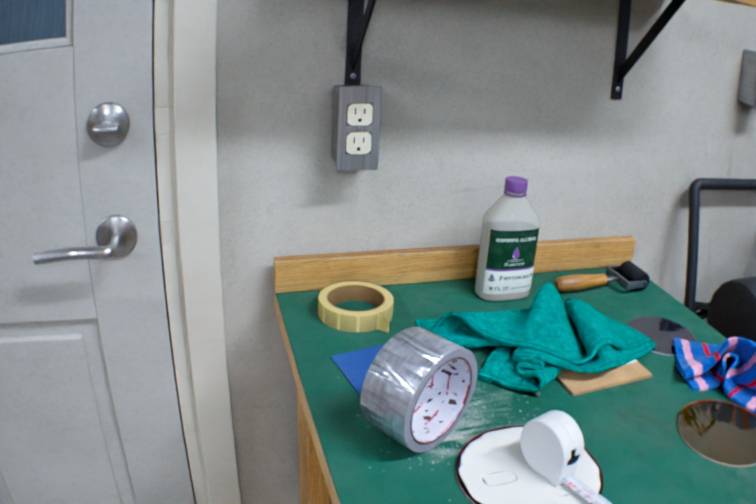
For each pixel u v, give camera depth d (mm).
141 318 923
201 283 914
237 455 1069
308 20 823
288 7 808
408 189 961
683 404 710
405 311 904
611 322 853
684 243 1162
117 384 954
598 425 676
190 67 791
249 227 916
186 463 1048
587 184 1045
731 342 736
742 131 1101
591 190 1052
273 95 851
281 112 864
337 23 835
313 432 672
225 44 805
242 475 1090
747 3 742
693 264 1085
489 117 950
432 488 582
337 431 655
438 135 940
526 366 746
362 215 957
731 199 1158
